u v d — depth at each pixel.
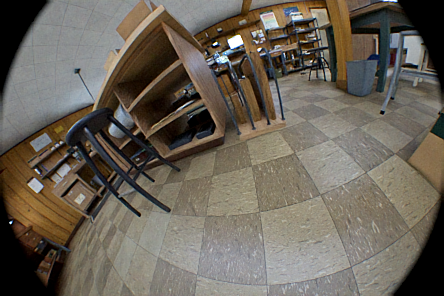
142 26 0.223
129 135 0.460
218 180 0.504
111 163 0.299
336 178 0.231
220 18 1.618
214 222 0.333
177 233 0.336
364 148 0.211
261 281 0.129
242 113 0.755
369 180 0.143
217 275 0.173
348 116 0.361
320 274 0.080
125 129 0.439
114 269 0.183
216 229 0.307
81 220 0.798
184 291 0.137
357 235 0.087
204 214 0.377
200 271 0.192
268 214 0.279
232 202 0.376
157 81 0.444
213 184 0.497
